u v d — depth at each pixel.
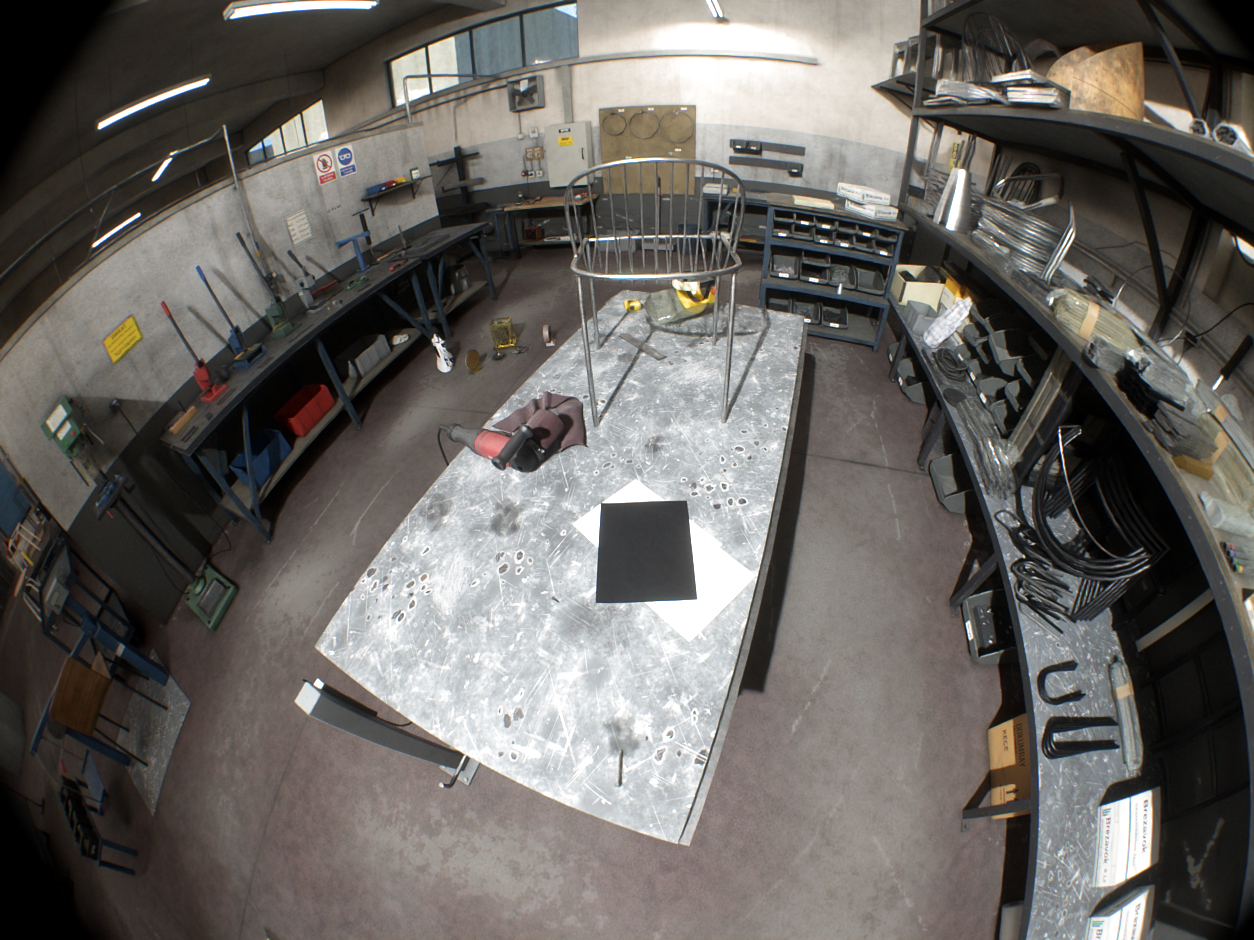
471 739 0.660
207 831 0.684
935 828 0.993
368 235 2.384
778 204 2.596
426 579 0.902
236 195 1.389
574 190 4.735
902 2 1.978
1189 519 0.460
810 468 2.260
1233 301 0.454
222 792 0.866
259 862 0.709
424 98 3.690
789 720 1.372
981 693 1.333
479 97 3.763
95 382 0.786
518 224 5.206
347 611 0.827
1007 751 1.043
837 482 2.185
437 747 1.054
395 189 2.844
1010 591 1.203
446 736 0.658
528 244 4.928
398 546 0.965
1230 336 0.487
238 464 1.895
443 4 2.540
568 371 1.490
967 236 1.958
